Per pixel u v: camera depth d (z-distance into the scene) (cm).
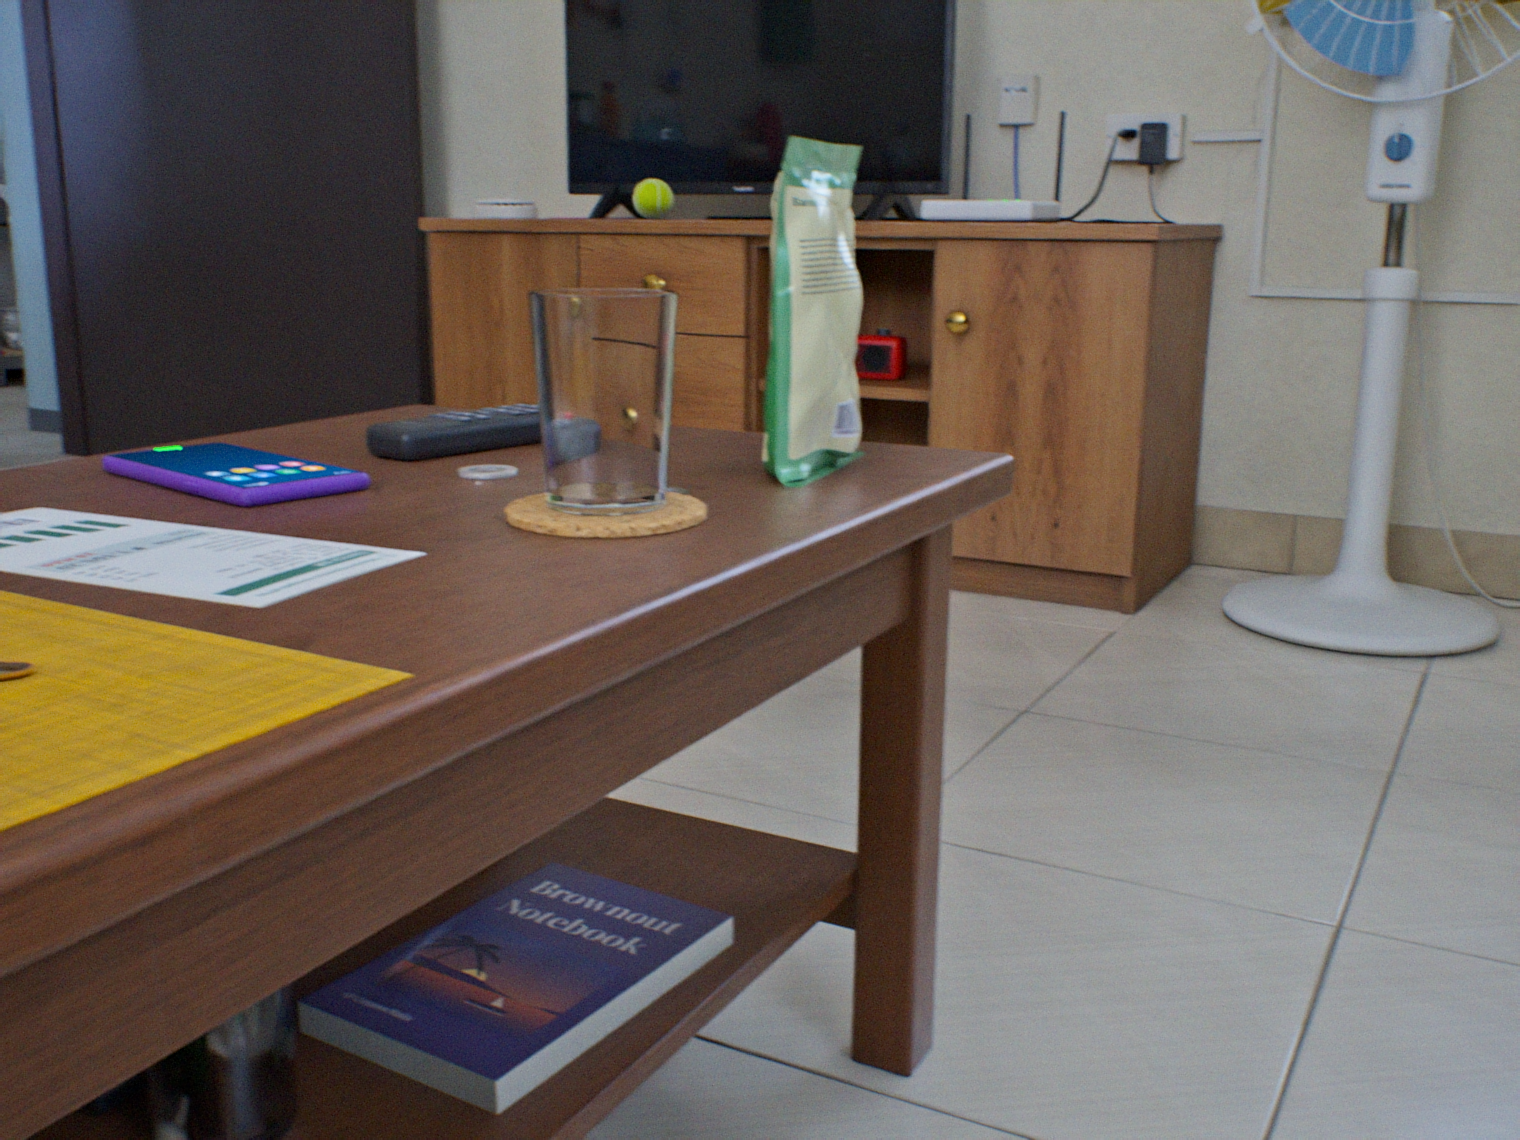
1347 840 140.3
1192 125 239.1
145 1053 43.8
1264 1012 109.8
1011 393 219.3
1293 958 117.9
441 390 270.1
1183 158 240.7
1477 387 226.9
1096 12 242.7
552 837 105.3
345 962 87.5
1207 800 149.7
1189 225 218.9
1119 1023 108.2
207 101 310.8
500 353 262.2
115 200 328.0
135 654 50.9
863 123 240.5
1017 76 248.6
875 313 269.0
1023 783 153.8
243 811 40.7
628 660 57.4
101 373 340.7
